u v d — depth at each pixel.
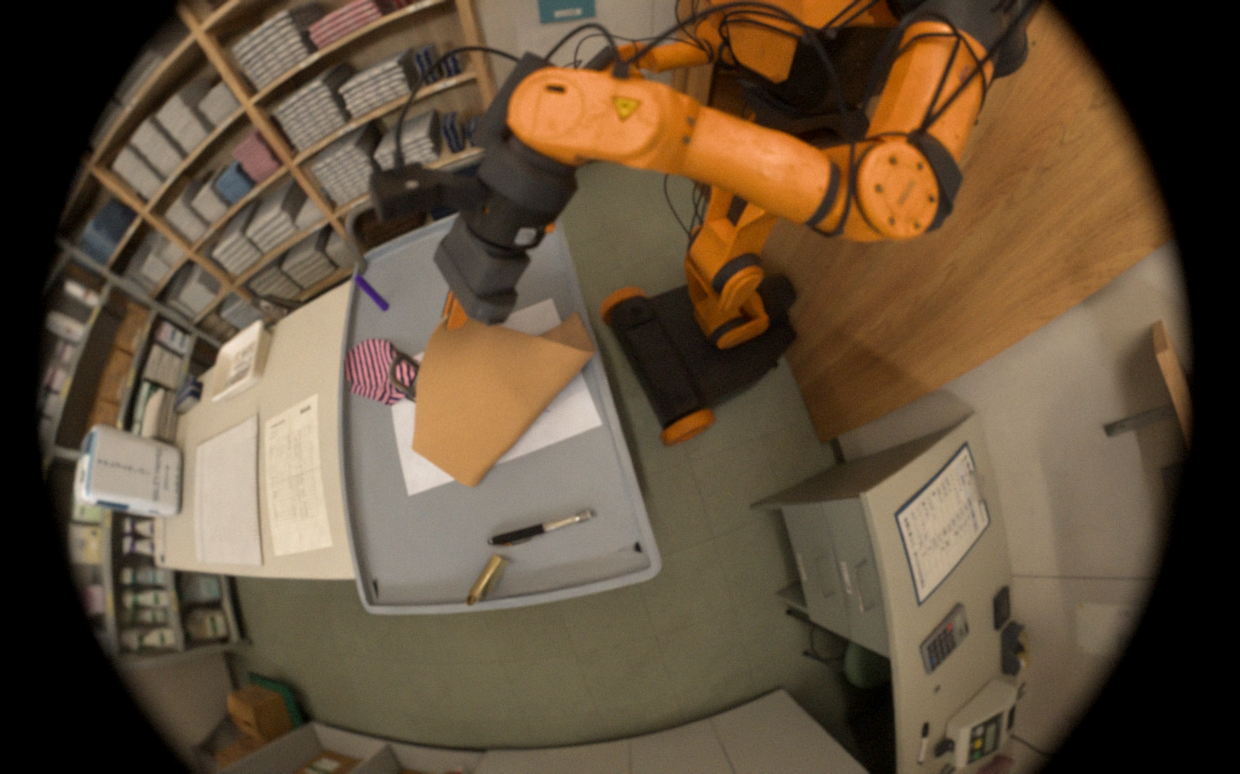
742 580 1.069
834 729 0.739
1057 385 0.276
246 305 1.255
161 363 0.754
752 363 1.186
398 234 1.501
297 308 0.624
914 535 0.434
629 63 0.151
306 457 0.459
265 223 0.961
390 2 0.537
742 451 1.243
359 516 0.399
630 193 1.746
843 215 0.201
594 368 0.451
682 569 1.097
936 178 0.149
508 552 0.389
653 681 0.932
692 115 0.186
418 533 0.395
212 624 0.625
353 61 0.742
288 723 0.552
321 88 0.619
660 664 0.960
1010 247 0.308
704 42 0.460
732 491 1.192
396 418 0.454
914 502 0.457
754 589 1.052
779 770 0.416
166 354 0.794
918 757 0.218
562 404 0.457
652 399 1.176
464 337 0.394
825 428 1.177
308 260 1.316
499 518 0.405
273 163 0.745
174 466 0.390
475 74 0.858
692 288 0.966
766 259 1.283
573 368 0.429
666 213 1.681
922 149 0.134
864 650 0.576
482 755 0.702
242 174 0.685
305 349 0.542
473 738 0.798
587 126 0.184
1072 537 0.209
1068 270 0.196
